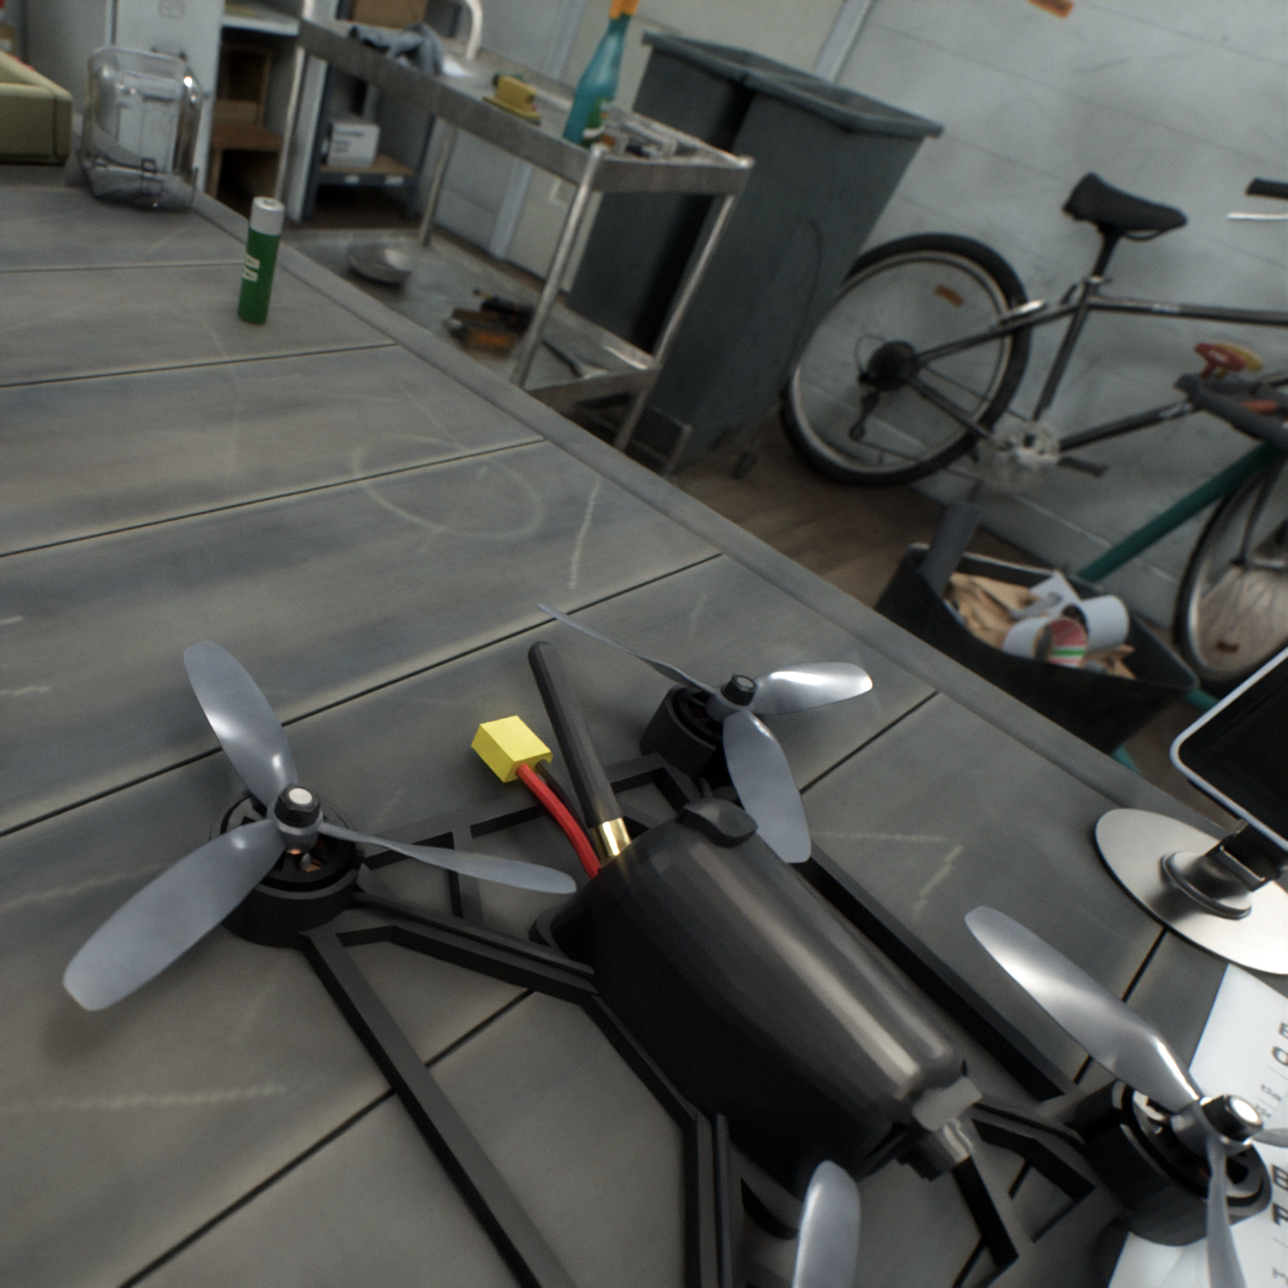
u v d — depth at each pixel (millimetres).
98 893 220
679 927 205
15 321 412
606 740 304
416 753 279
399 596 334
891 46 2774
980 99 2681
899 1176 217
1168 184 2486
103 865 226
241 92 3451
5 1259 164
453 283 1950
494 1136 201
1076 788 348
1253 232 2413
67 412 369
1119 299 2456
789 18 2920
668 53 2152
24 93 527
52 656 272
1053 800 339
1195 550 2660
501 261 3855
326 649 303
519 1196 193
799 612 394
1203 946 298
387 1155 193
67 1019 197
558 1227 190
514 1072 213
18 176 538
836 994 190
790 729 333
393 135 4019
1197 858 325
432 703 297
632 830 273
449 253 2062
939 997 256
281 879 209
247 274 455
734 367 2382
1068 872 312
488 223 3851
